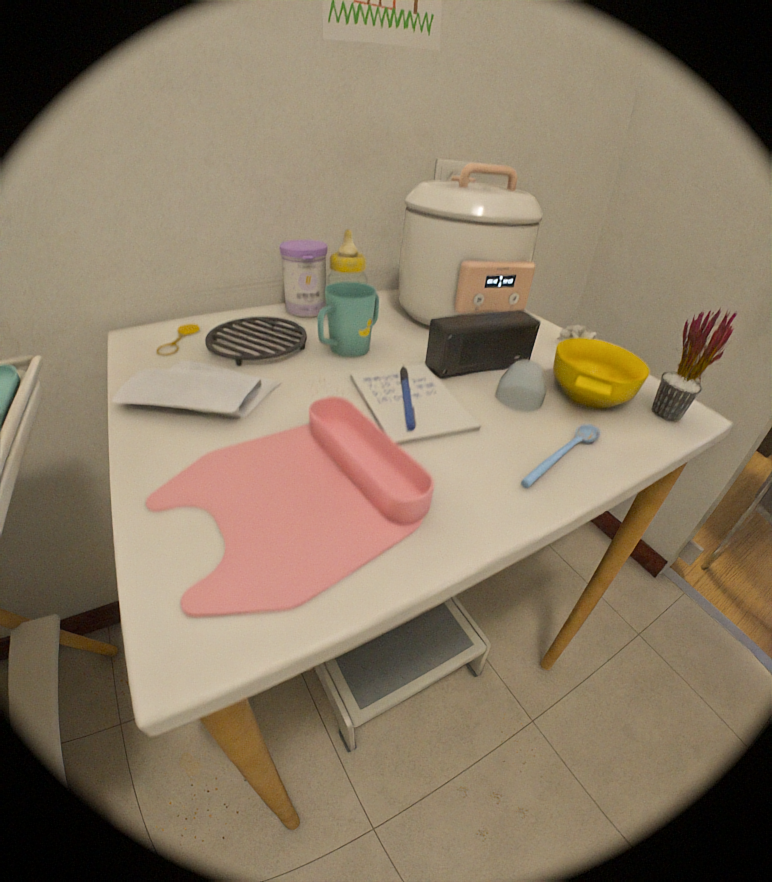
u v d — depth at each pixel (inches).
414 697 34.75
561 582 45.04
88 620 35.44
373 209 28.58
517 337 21.32
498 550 12.73
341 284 22.11
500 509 14.12
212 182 22.72
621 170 37.37
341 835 26.20
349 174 26.37
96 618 35.82
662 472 16.85
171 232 23.13
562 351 21.26
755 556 48.66
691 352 17.96
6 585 29.51
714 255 32.57
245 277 26.90
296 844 25.42
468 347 20.43
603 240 41.49
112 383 18.93
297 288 25.10
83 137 18.11
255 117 21.80
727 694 34.61
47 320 22.09
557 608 42.43
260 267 27.02
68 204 19.55
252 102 21.26
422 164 28.36
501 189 22.69
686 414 20.08
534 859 24.90
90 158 18.89
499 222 21.24
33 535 28.72
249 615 10.51
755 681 35.32
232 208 24.10
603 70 30.33
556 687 35.82
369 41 21.99
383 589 11.41
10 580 29.50
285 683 34.94
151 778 27.64
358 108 24.16
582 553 48.41
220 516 12.92
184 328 23.69
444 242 22.33
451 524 13.45
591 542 49.82
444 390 19.75
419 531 13.13
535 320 21.42
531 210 21.93
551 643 39.28
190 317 25.54
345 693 29.78
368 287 21.97
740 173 28.27
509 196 21.34
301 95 22.23
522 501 14.49
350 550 12.24
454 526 13.39
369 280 31.65
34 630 25.26
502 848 25.72
